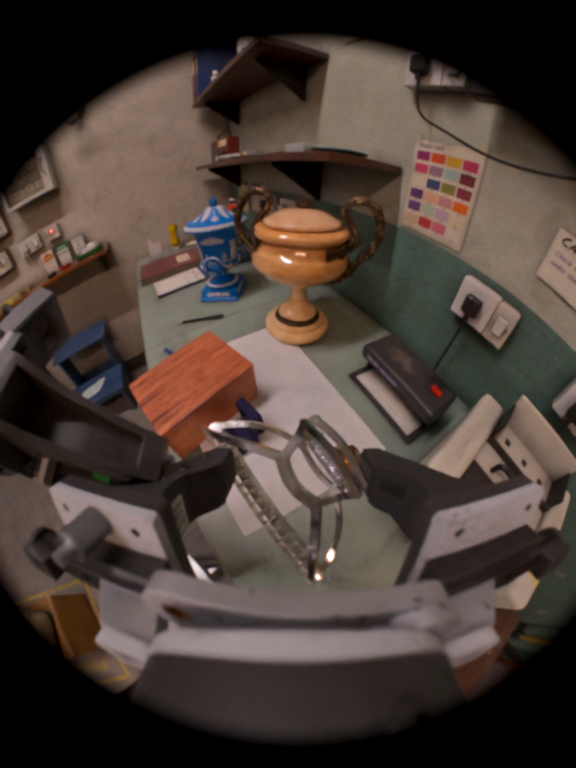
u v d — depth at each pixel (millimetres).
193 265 879
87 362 1210
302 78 297
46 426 56
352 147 398
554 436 233
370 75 209
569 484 273
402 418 468
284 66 250
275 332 579
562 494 195
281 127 510
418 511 77
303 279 421
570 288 196
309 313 569
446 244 376
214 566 670
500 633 300
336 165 474
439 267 423
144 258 1014
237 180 896
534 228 207
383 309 634
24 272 585
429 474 83
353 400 504
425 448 439
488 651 272
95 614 546
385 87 216
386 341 482
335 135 404
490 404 325
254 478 131
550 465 246
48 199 459
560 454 226
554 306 238
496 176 207
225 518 349
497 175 204
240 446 103
